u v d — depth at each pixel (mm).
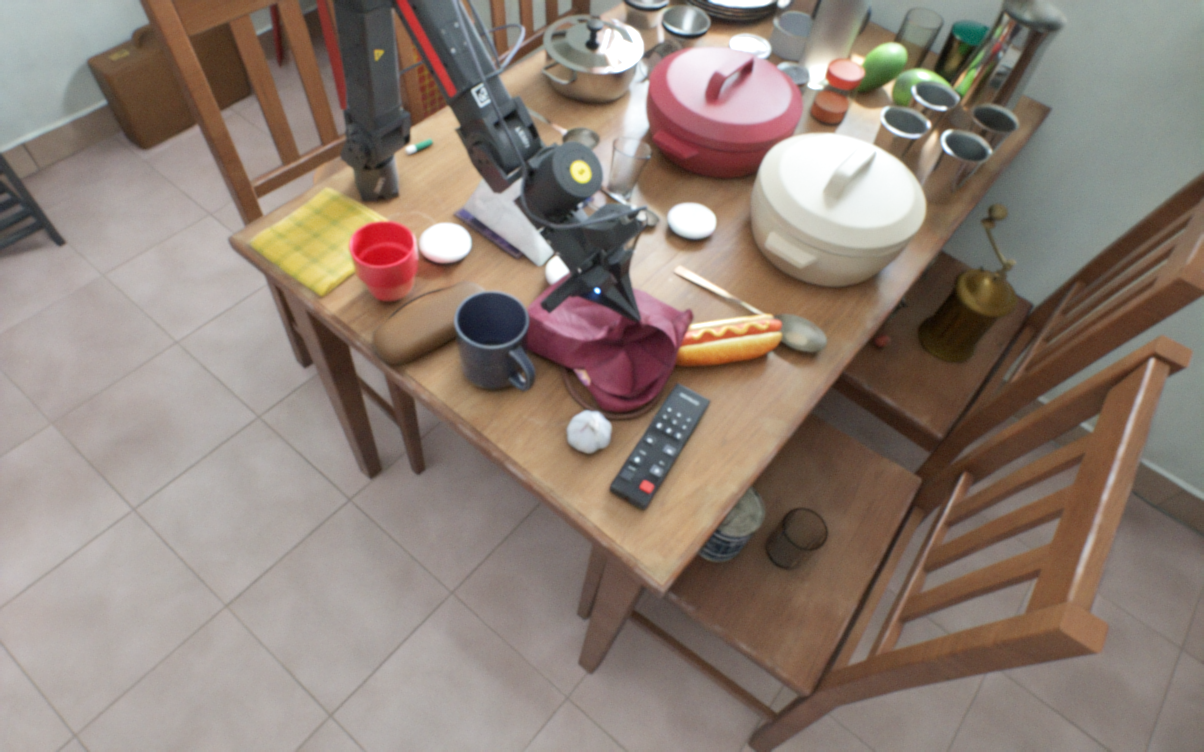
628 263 868
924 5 1414
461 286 955
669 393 937
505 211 1044
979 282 1275
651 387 913
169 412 1690
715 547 1091
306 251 1008
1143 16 1211
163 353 1774
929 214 1164
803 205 980
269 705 1376
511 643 1473
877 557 1159
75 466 1600
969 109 1258
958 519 1037
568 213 835
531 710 1409
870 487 1226
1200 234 950
